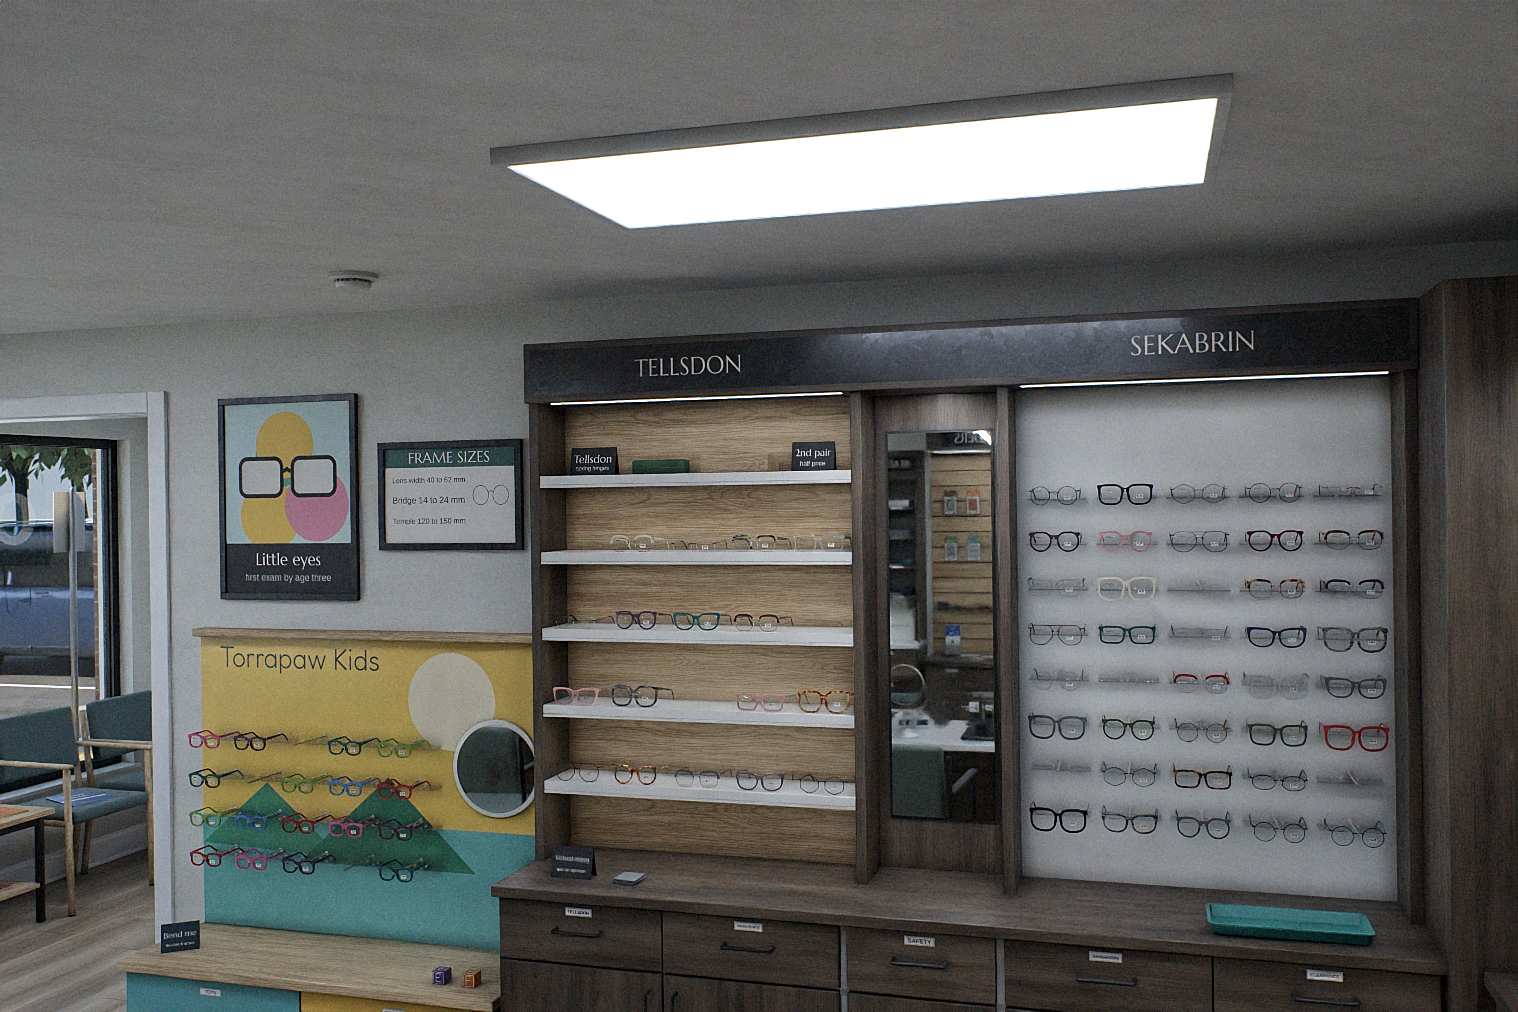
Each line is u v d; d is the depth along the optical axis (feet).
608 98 6.542
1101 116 6.672
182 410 14.360
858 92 6.502
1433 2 5.407
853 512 11.518
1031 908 10.767
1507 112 7.007
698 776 12.047
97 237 9.736
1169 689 11.318
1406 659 10.270
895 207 8.671
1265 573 11.089
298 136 7.139
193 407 14.318
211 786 13.607
